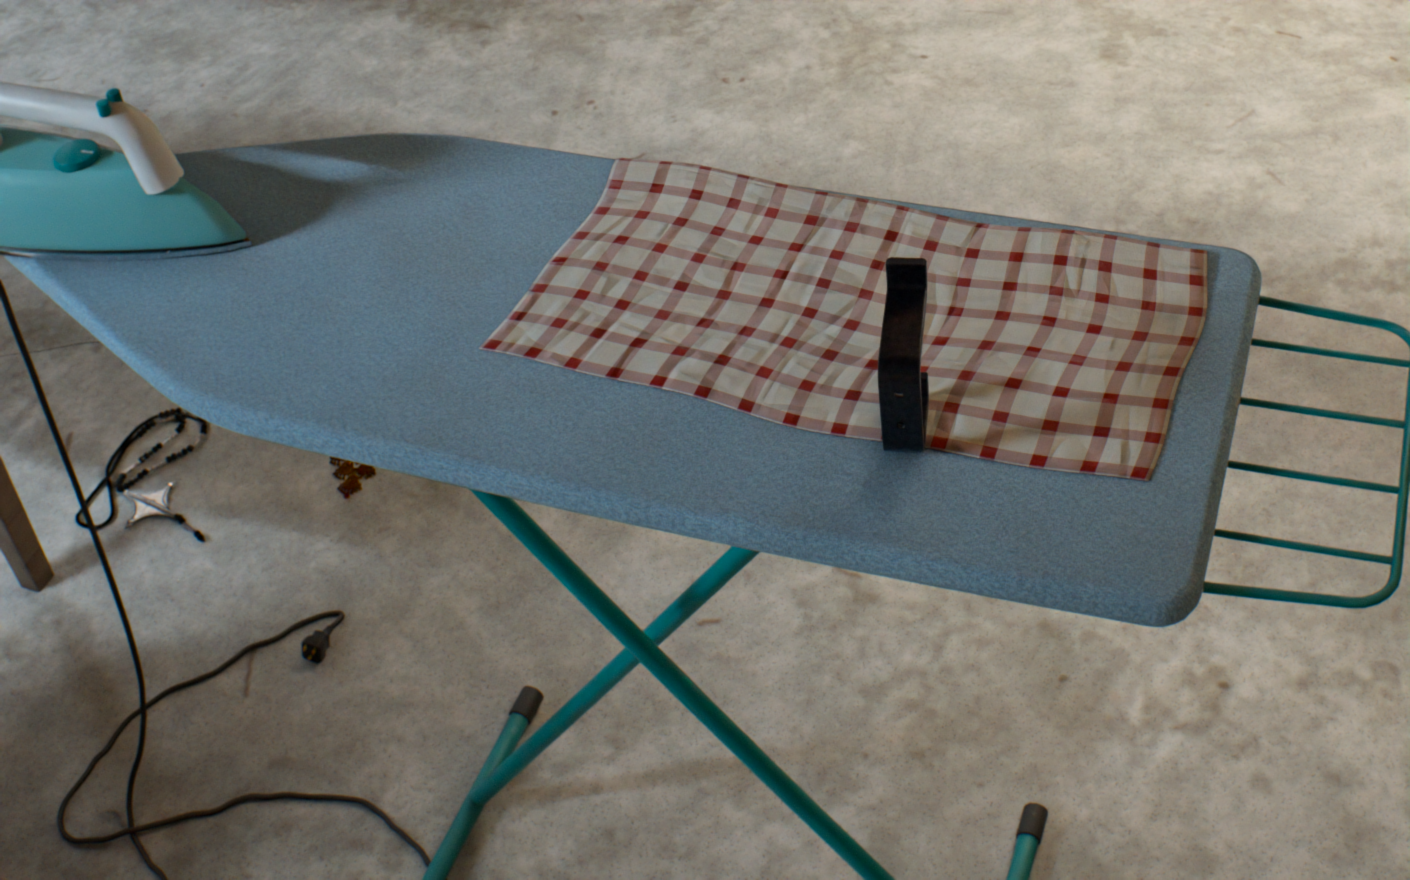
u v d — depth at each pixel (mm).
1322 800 1938
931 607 2215
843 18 3413
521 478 1251
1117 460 1234
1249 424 2451
